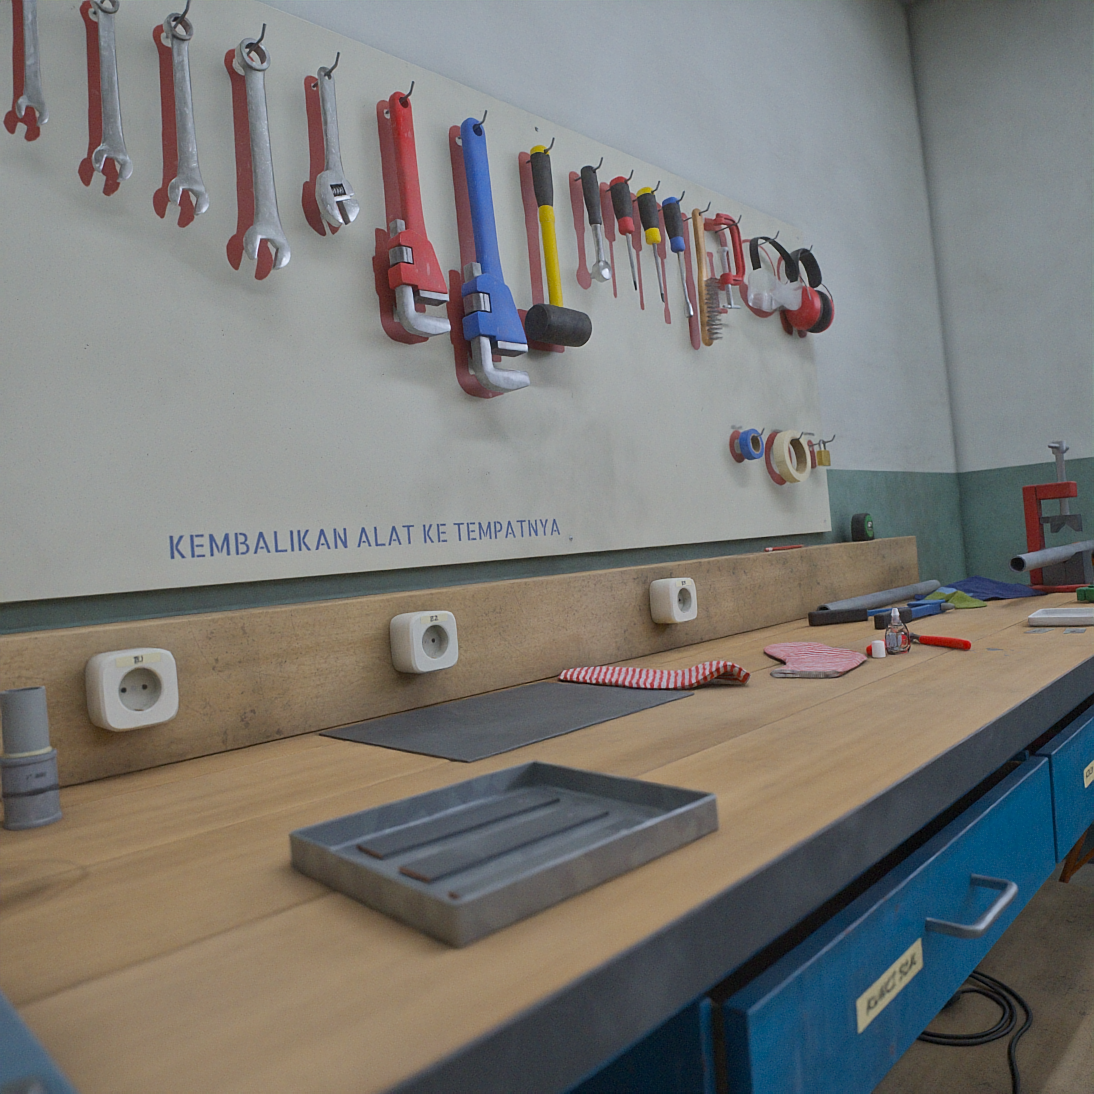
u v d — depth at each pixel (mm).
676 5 1742
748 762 664
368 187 1135
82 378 864
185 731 834
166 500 917
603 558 1447
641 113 1623
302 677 929
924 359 2562
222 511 961
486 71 1336
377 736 873
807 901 479
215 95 988
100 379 877
